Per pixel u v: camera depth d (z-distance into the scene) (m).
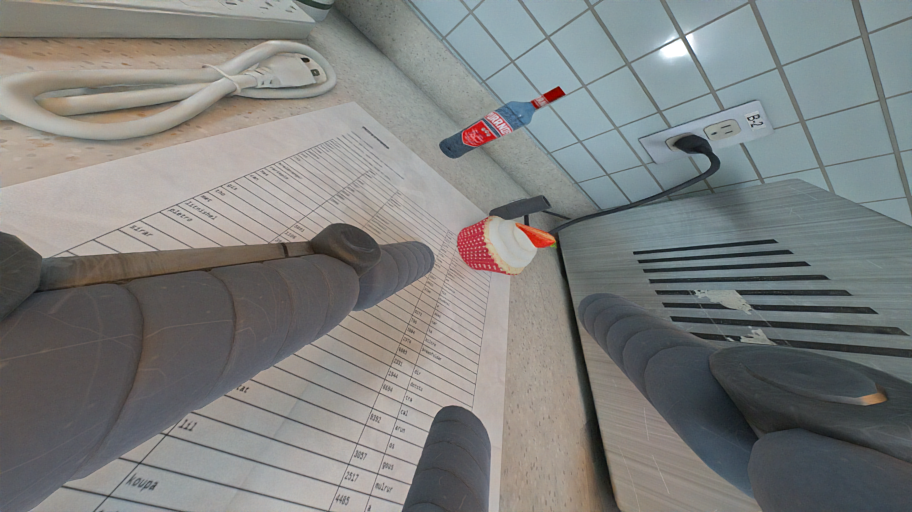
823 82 0.239
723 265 0.228
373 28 0.328
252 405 0.083
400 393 0.116
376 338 0.123
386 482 0.095
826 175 0.291
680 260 0.253
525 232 0.186
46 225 0.075
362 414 0.102
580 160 0.382
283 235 0.120
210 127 0.126
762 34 0.230
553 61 0.300
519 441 0.146
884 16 0.201
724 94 0.269
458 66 0.327
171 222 0.095
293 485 0.079
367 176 0.184
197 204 0.104
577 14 0.263
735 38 0.237
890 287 0.164
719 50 0.247
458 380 0.140
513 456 0.138
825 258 0.193
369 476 0.093
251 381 0.086
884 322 0.154
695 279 0.231
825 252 0.196
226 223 0.107
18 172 0.078
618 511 0.168
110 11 0.106
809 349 0.161
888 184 0.278
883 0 0.196
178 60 0.135
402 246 0.063
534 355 0.200
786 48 0.231
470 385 0.144
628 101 0.304
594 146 0.359
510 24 0.288
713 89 0.269
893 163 0.264
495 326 0.187
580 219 0.314
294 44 0.155
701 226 0.271
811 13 0.212
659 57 0.265
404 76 0.355
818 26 0.216
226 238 0.104
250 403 0.083
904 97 0.228
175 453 0.068
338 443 0.092
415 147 0.260
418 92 0.357
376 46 0.345
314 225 0.134
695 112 0.290
